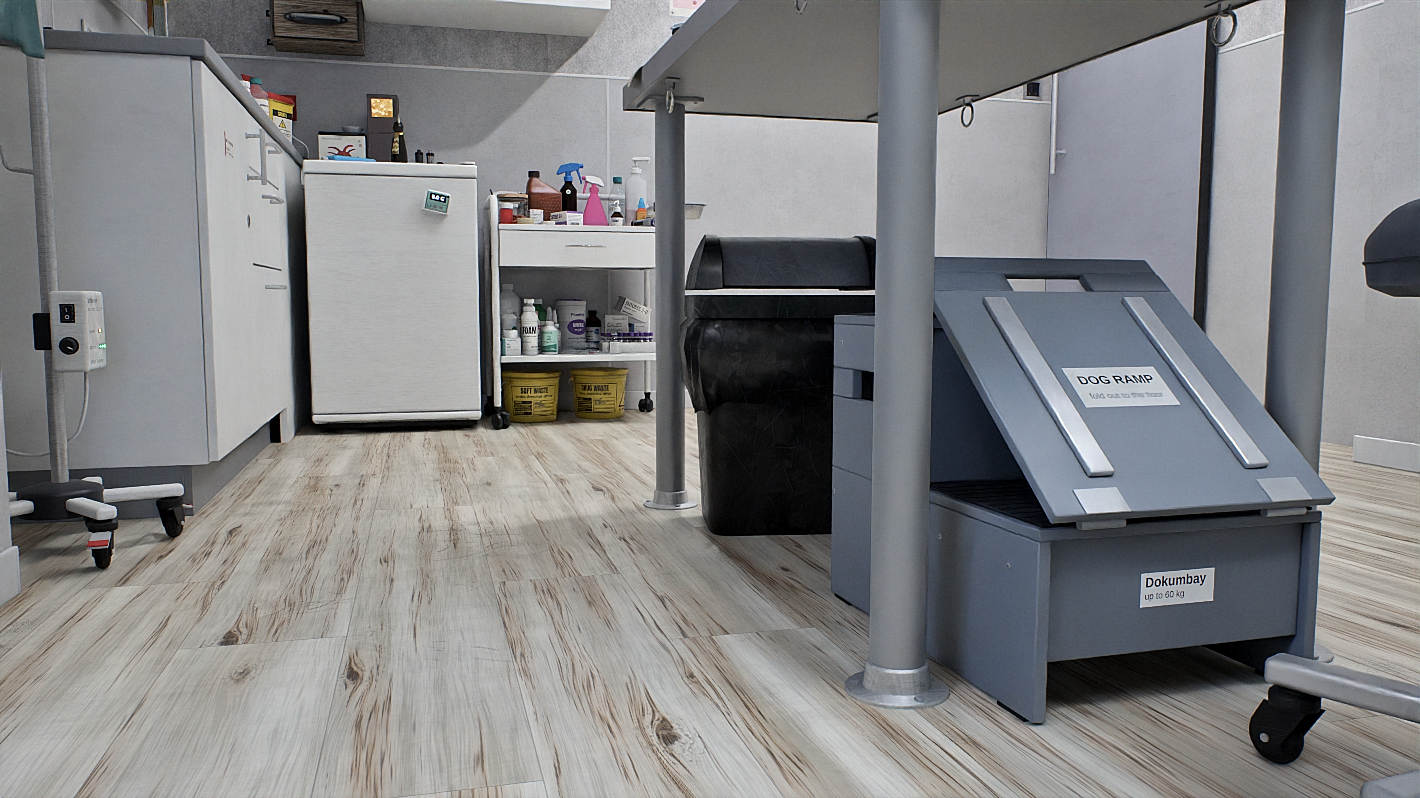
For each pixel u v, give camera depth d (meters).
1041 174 4.431
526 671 1.191
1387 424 2.663
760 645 1.282
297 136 3.664
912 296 1.067
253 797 0.888
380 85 3.719
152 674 1.180
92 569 1.639
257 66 3.610
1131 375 1.175
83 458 1.985
